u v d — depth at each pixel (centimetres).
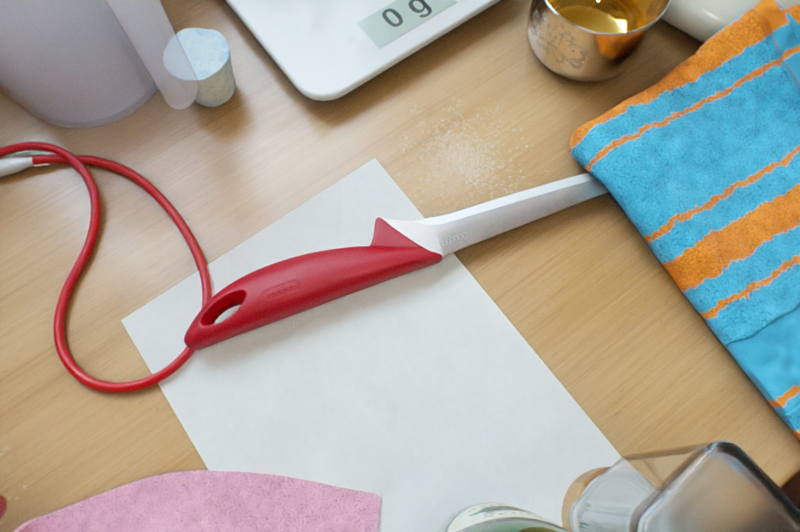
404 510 28.8
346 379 31.1
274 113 36.9
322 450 29.8
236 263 33.4
